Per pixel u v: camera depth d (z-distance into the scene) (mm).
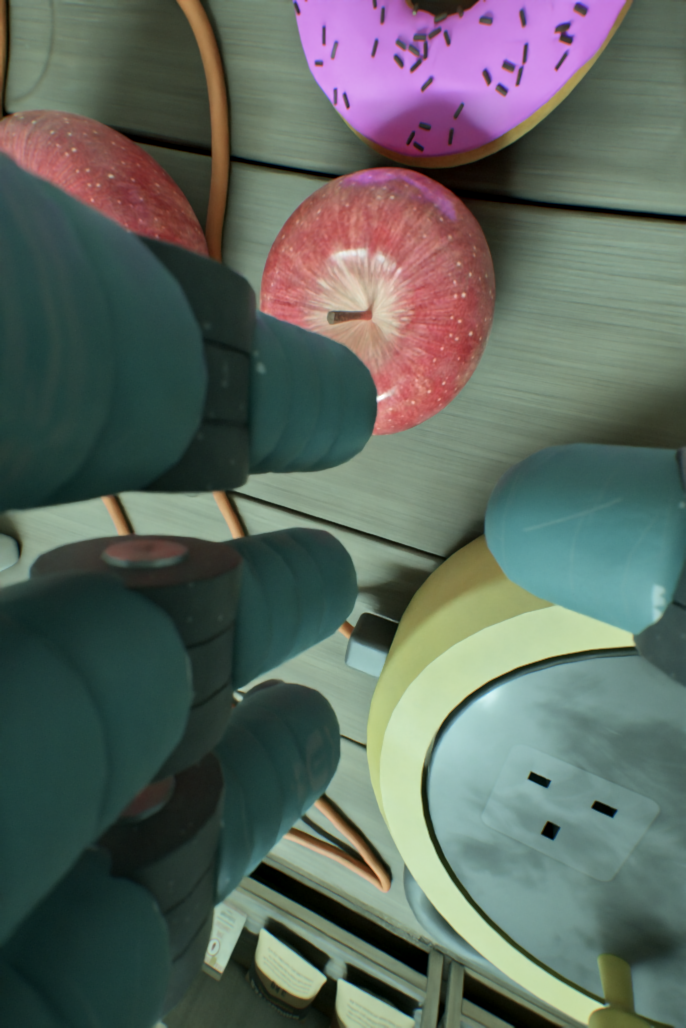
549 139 170
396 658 197
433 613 186
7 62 222
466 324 143
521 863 203
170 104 206
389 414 158
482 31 141
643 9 153
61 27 209
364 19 147
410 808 213
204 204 216
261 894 1850
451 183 183
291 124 194
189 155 211
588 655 159
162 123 209
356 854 358
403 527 244
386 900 365
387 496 240
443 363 146
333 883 380
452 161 164
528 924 214
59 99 220
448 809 205
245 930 1921
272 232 210
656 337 181
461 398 210
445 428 217
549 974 221
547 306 187
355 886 372
